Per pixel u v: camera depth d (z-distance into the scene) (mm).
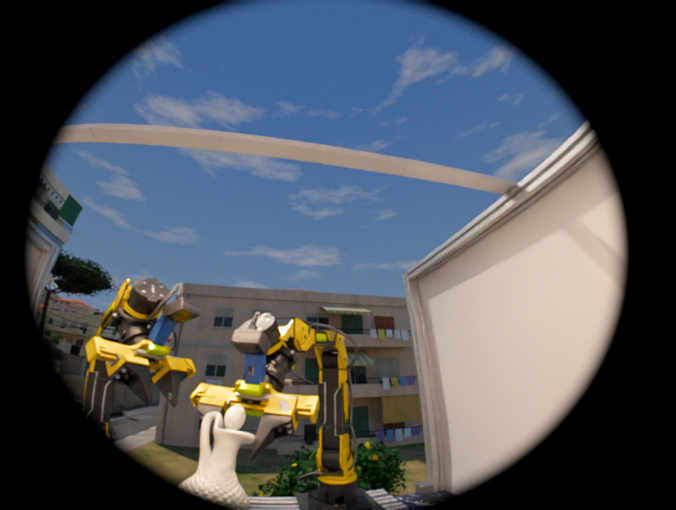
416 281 954
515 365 513
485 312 625
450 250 730
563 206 447
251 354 365
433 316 839
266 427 299
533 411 441
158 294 406
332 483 518
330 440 574
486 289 631
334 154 456
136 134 397
